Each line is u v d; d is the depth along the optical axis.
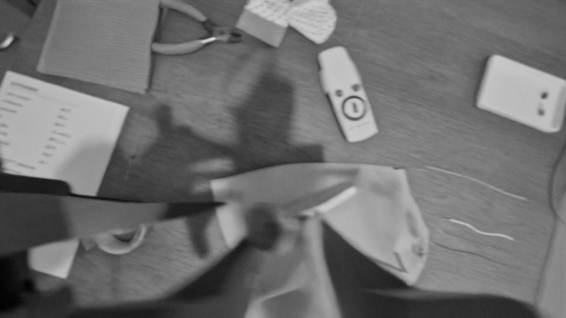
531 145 0.308
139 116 0.285
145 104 0.286
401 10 0.312
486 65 0.307
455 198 0.298
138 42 0.275
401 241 0.252
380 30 0.308
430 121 0.303
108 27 0.279
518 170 0.304
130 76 0.280
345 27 0.306
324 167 0.289
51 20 0.288
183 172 0.283
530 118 0.307
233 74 0.294
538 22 0.320
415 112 0.303
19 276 0.088
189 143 0.286
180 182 0.282
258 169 0.286
